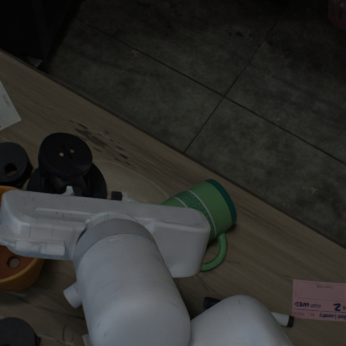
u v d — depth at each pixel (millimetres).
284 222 1068
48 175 1008
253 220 1068
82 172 969
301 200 2098
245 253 1044
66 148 982
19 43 2106
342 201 2099
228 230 1060
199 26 2394
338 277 1028
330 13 2366
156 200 1081
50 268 1027
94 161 1110
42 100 1161
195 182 1096
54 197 651
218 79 2293
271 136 2198
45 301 1003
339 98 2270
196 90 2272
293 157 2165
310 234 1059
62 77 2287
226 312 525
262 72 2310
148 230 621
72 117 1147
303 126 2217
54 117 1146
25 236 593
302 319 997
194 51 2344
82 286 535
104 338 474
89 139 1127
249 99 2260
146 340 479
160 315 476
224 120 2222
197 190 1005
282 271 1031
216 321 523
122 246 541
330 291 1017
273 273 1030
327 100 2265
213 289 1017
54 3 2186
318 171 2144
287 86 2287
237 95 2266
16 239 585
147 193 1086
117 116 1148
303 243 1052
